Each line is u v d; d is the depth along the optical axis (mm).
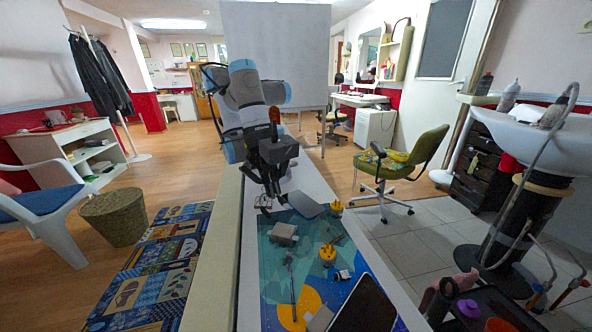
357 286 316
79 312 1073
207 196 2078
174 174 2579
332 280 381
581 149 659
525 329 694
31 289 1201
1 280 1262
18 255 1442
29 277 1276
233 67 395
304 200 610
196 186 2276
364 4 3297
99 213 1277
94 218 1280
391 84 3001
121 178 2521
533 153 784
